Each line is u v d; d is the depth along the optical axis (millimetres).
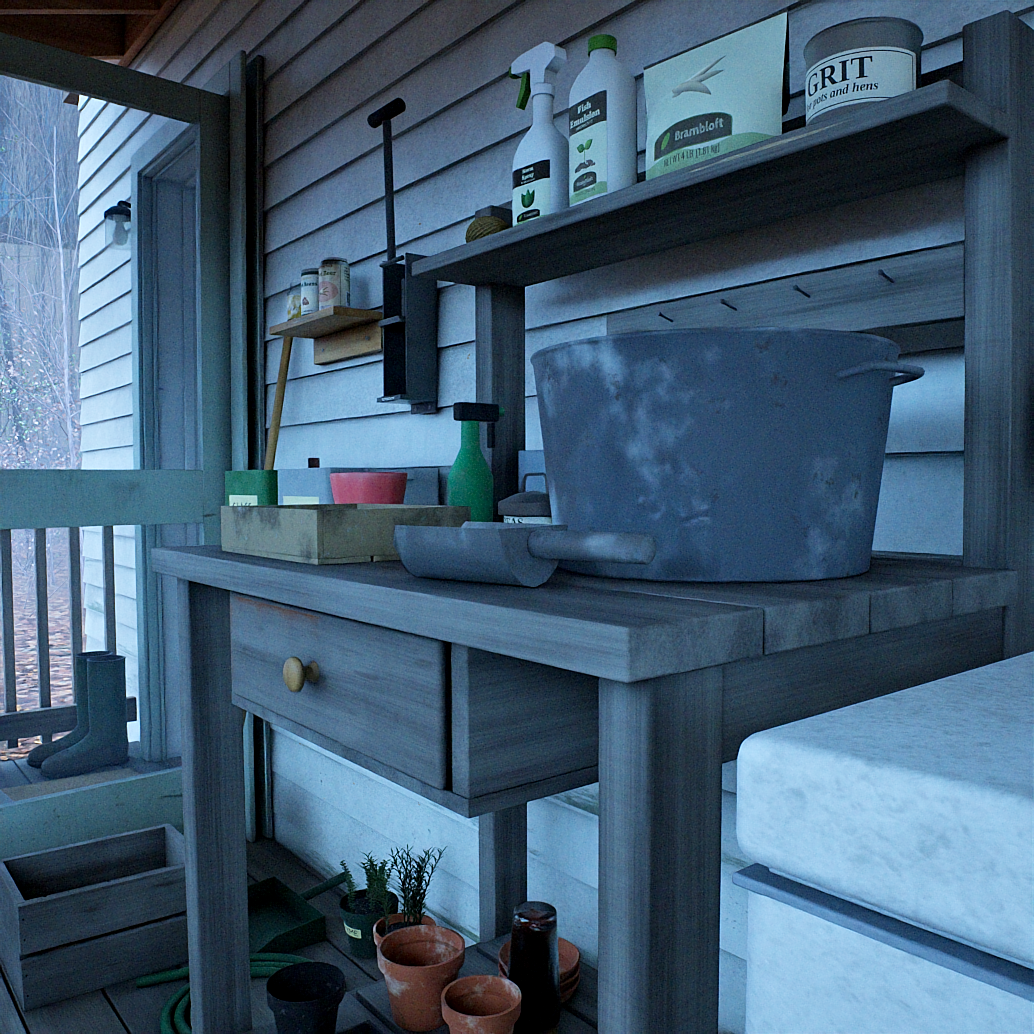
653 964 553
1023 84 846
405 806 1954
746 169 925
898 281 924
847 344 727
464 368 1738
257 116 2401
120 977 1739
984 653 827
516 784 721
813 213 1144
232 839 1208
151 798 2350
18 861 1841
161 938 1787
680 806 564
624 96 1148
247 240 2465
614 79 1141
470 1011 1188
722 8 1238
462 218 1718
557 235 1177
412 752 734
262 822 2496
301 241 2272
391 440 1949
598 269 1449
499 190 1633
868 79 852
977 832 314
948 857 322
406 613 698
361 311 1890
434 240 1811
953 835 321
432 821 1873
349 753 837
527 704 726
